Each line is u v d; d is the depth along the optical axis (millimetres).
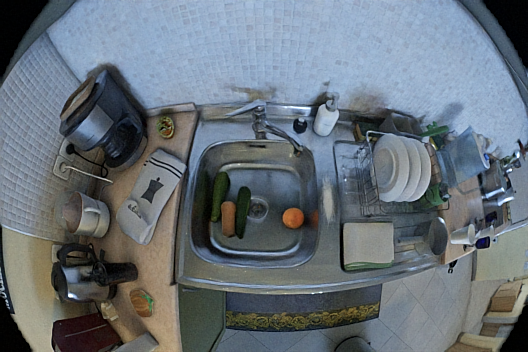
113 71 357
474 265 1027
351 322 1068
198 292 644
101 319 314
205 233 625
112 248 440
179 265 463
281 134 452
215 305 861
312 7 249
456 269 1103
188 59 394
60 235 309
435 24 153
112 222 470
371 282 438
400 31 236
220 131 614
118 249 441
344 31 296
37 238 194
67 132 249
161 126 534
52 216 280
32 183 190
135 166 536
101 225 420
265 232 661
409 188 379
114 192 505
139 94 492
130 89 457
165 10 226
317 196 540
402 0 146
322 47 358
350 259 456
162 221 476
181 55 376
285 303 1157
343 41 325
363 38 301
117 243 447
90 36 188
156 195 481
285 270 469
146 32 271
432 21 151
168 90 502
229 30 319
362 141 601
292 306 1147
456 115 424
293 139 415
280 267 473
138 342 278
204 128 620
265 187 716
